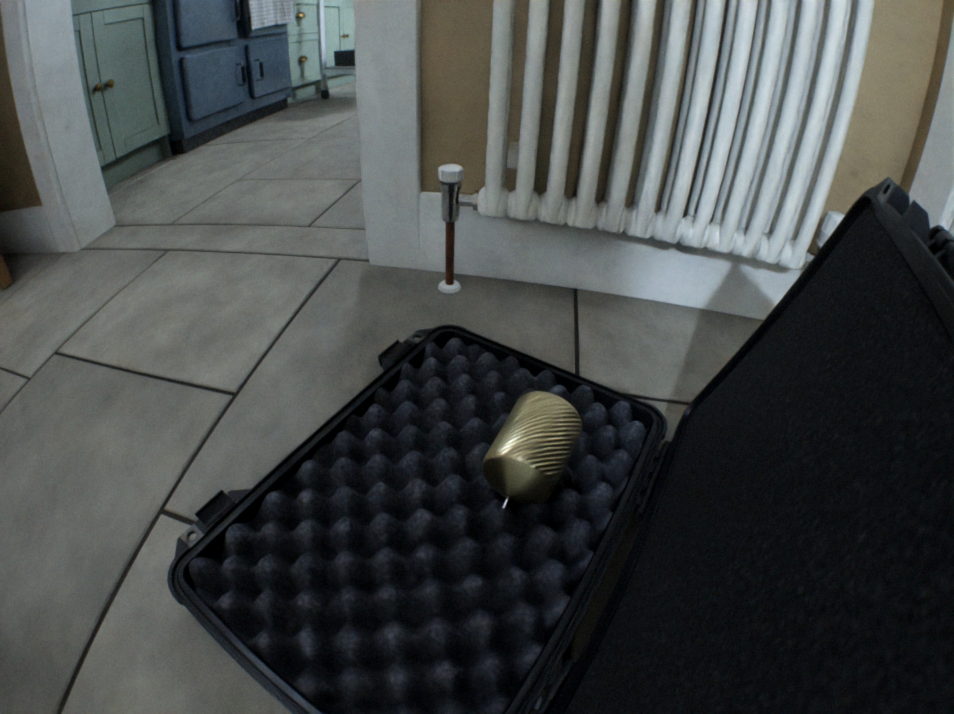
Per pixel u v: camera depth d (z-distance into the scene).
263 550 0.381
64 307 0.739
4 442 0.463
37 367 0.594
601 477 0.460
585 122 0.589
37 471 0.438
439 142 0.693
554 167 0.592
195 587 0.339
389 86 0.625
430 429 0.512
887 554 0.107
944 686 0.053
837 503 0.154
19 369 0.587
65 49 0.682
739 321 0.753
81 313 0.721
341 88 3.019
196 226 1.013
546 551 0.385
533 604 0.361
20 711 0.213
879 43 0.407
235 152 1.585
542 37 0.480
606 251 0.746
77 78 0.762
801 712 0.096
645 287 0.775
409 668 0.301
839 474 0.164
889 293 0.188
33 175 0.796
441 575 0.378
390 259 0.832
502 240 0.769
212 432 0.525
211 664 0.314
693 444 0.403
